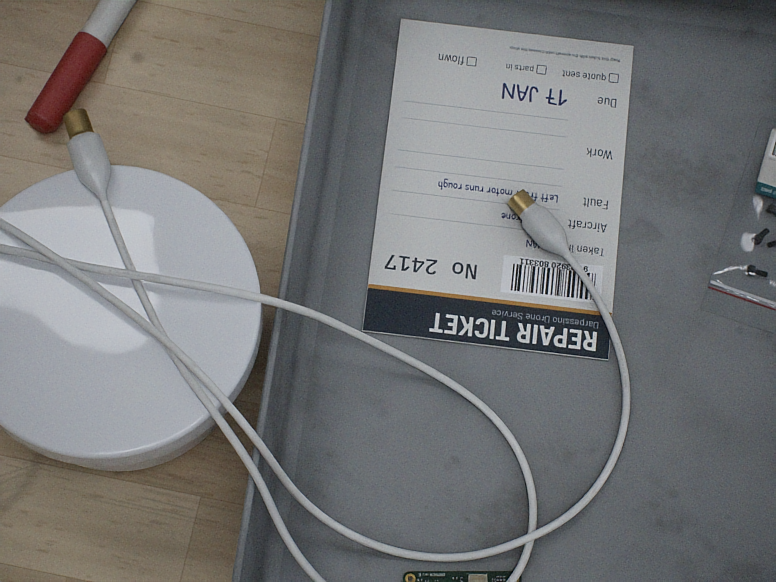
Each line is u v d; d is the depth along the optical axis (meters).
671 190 0.781
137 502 0.733
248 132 0.787
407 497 0.734
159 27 0.802
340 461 0.737
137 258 0.693
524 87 0.793
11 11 0.802
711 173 0.784
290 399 0.740
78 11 0.803
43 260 0.685
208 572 0.725
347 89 0.790
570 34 0.803
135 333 0.683
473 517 0.732
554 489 0.737
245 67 0.797
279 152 0.785
